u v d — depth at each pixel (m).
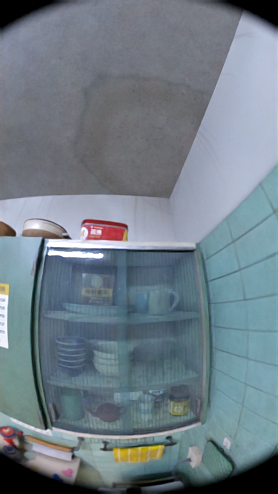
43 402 0.202
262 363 0.176
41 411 0.176
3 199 0.786
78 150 0.581
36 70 0.193
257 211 0.266
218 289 0.407
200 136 0.488
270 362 0.158
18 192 0.761
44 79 0.240
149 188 0.859
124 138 0.550
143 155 0.640
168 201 0.933
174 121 0.471
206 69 0.245
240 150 0.292
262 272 0.247
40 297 0.360
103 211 0.839
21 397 0.179
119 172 0.736
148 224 0.838
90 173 0.724
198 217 0.563
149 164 0.693
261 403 0.116
